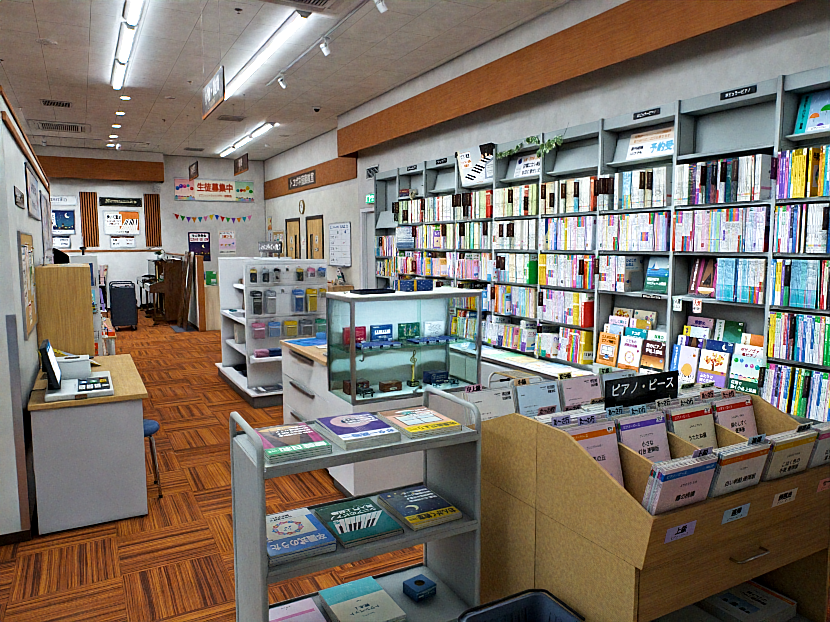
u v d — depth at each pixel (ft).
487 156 22.938
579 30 17.847
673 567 6.322
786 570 8.220
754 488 6.539
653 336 16.895
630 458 7.146
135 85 27.716
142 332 36.114
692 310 16.294
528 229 20.950
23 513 10.683
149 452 15.304
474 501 7.606
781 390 13.477
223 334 23.430
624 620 6.201
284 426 7.479
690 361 15.658
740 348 14.635
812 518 7.490
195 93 29.219
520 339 21.066
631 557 6.077
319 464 6.521
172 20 19.674
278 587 9.276
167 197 49.455
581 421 7.201
